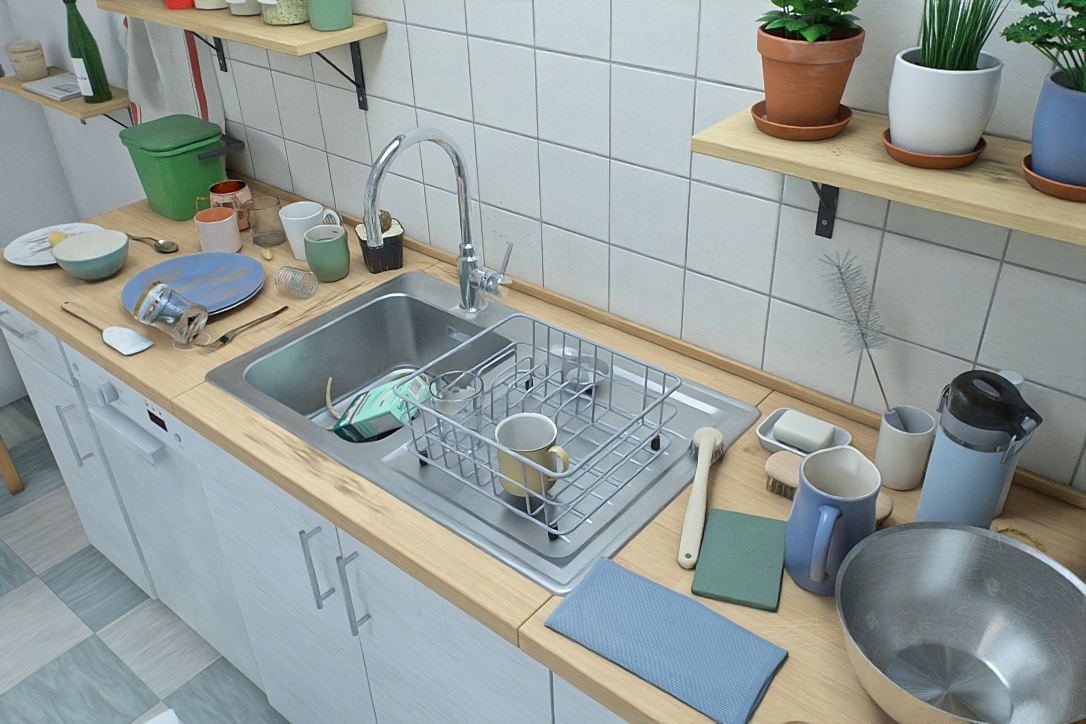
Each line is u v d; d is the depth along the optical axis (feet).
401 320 5.766
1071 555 3.683
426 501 4.059
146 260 6.187
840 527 3.345
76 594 7.691
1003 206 2.976
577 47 4.611
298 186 6.842
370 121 5.948
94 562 8.000
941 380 4.109
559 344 5.121
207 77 6.936
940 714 2.698
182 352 5.186
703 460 4.045
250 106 6.790
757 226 4.383
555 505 3.677
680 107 4.372
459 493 4.129
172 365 5.075
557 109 4.874
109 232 6.101
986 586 3.314
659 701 3.171
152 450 5.391
